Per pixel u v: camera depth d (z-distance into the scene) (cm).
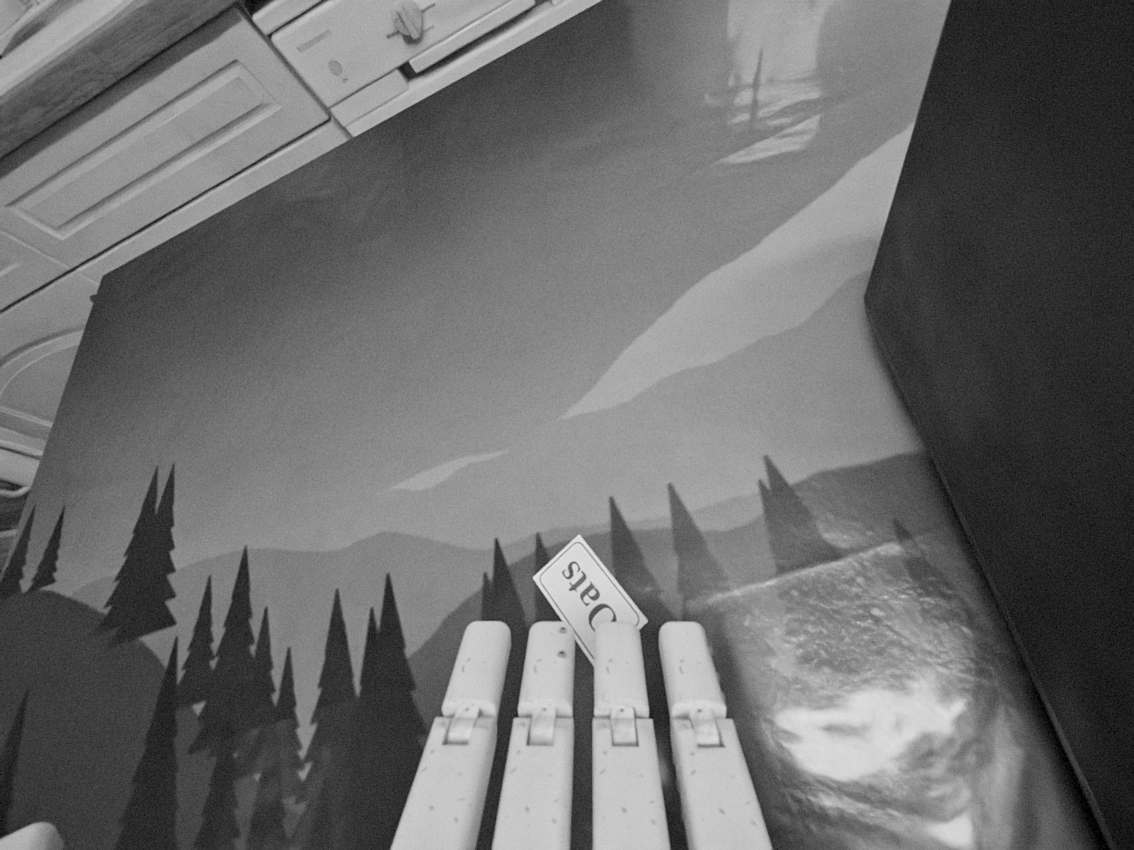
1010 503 14.8
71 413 46.0
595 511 25.2
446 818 10.6
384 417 32.6
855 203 27.3
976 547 17.6
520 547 25.8
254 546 31.9
